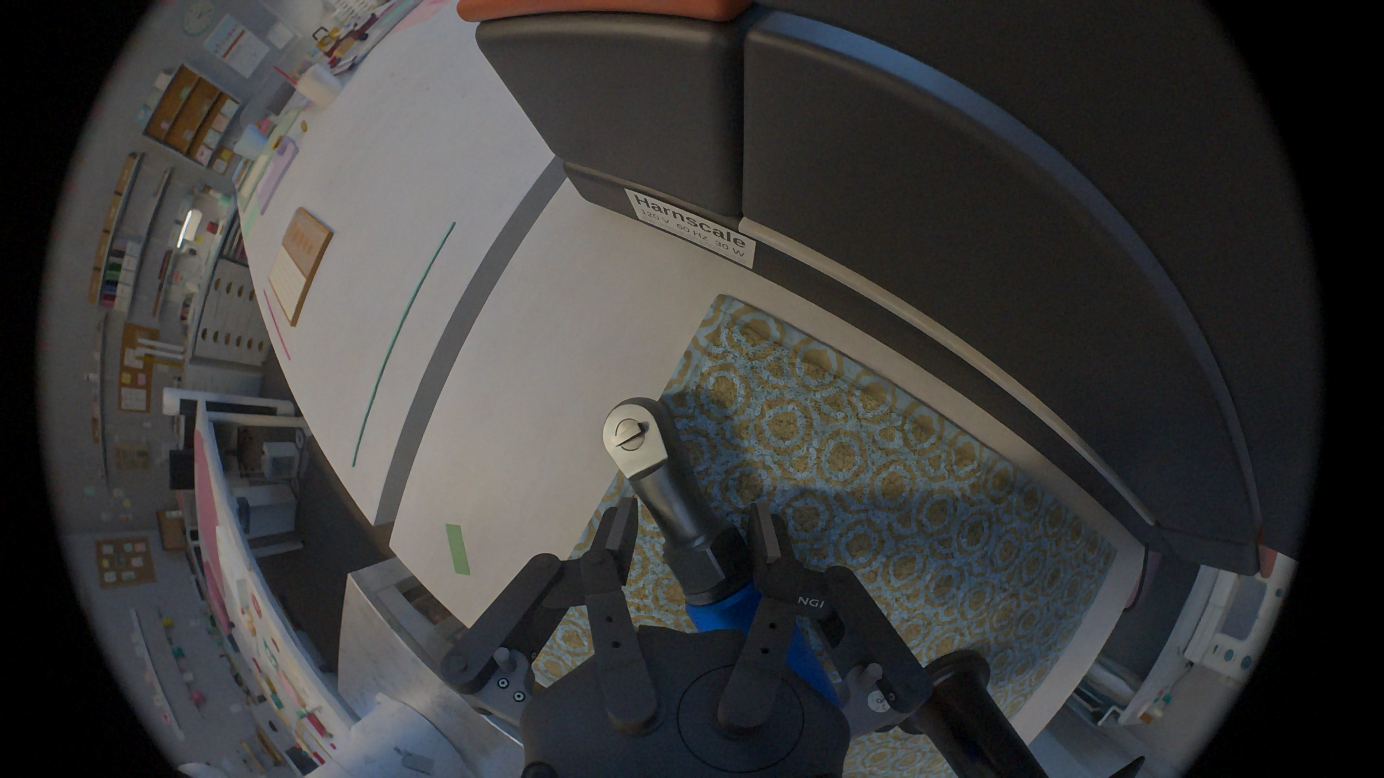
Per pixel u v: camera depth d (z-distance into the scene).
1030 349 0.084
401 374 0.214
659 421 0.151
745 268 0.178
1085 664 0.100
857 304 0.142
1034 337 0.078
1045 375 0.087
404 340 0.218
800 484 0.166
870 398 0.166
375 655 0.248
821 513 0.162
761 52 0.054
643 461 0.150
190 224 0.692
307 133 0.364
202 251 0.905
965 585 0.142
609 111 0.099
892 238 0.090
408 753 0.168
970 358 0.117
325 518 1.293
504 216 0.217
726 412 0.175
